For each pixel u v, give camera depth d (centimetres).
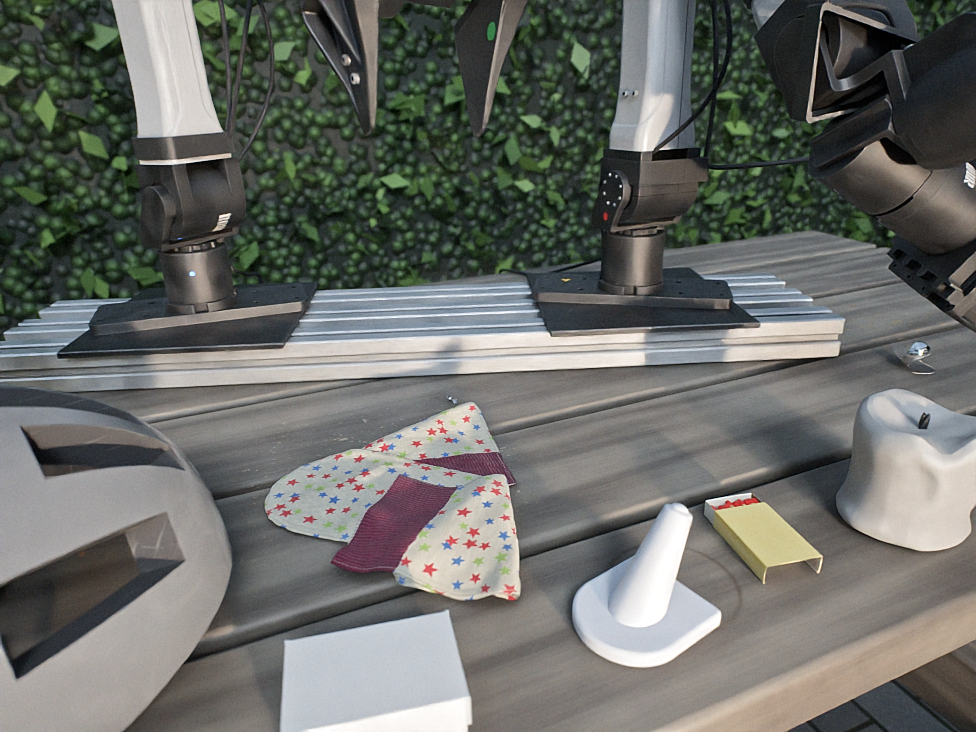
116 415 34.7
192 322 65.5
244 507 45.6
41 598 37.9
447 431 52.6
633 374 64.1
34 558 25.5
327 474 48.5
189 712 30.9
